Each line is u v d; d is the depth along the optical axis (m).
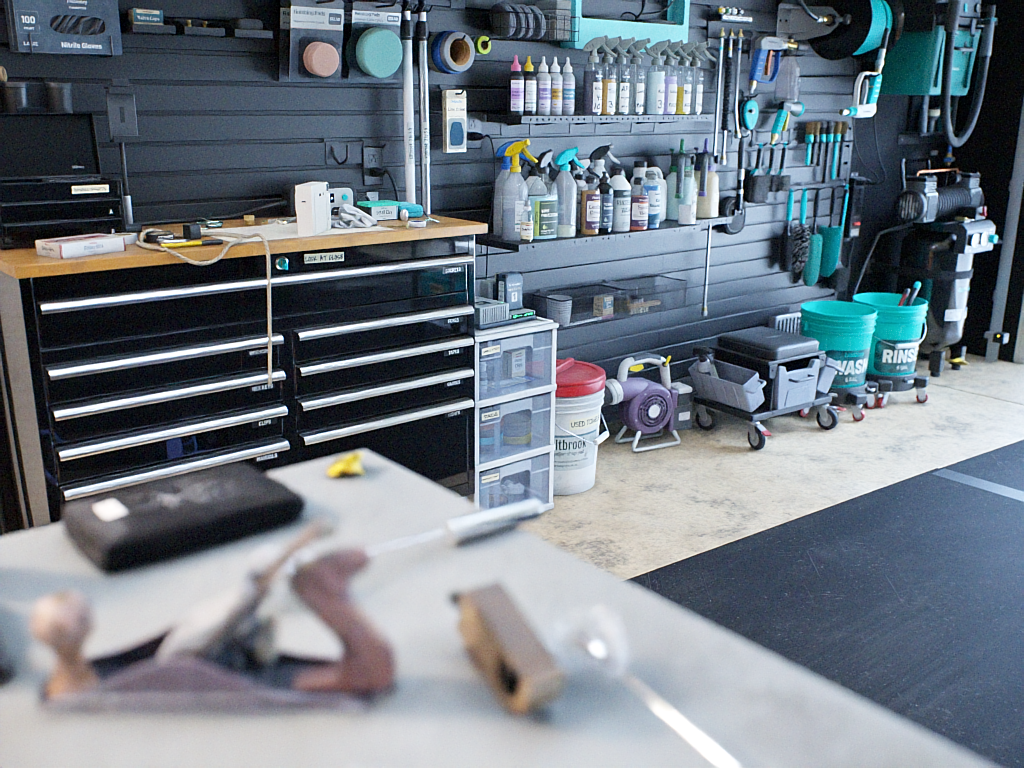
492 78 3.203
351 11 2.788
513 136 3.327
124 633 0.763
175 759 0.619
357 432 2.590
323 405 2.506
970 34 4.365
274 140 2.793
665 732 0.650
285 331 2.427
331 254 2.461
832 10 3.926
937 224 4.623
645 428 3.740
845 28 3.945
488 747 0.634
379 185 3.025
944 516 3.181
